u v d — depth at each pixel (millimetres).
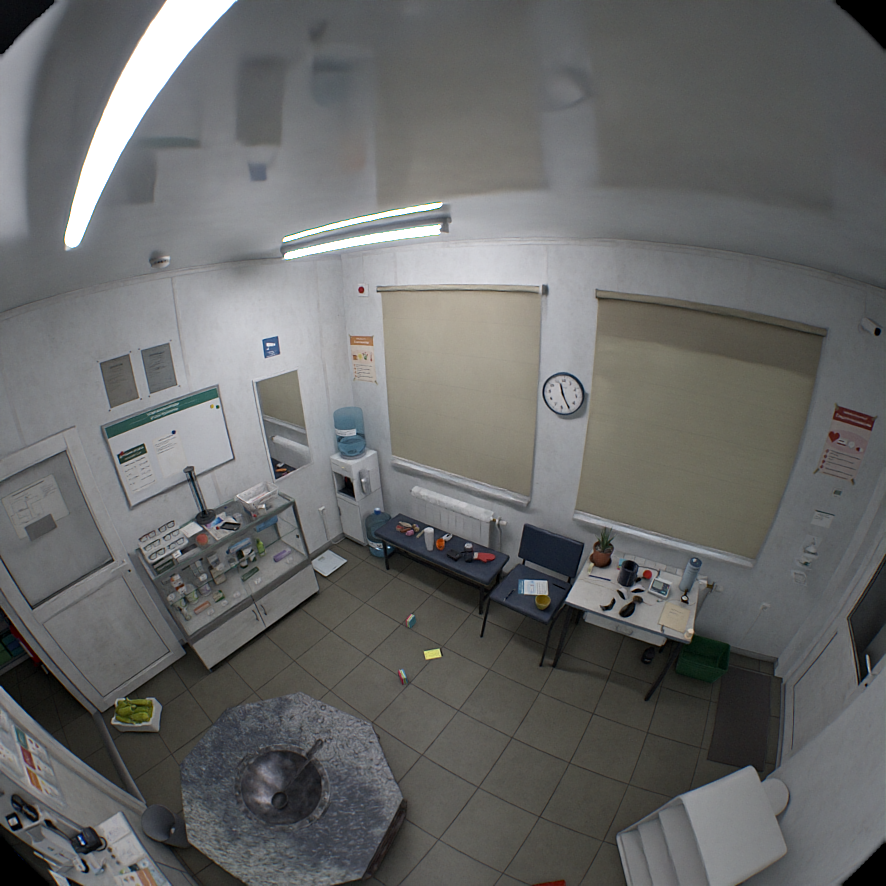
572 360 2343
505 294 2418
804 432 1614
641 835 1072
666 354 1976
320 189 830
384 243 2429
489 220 1527
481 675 2432
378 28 216
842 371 1370
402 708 2194
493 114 436
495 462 2952
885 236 428
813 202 474
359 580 3353
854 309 1216
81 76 126
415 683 2382
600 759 1746
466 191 969
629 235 1656
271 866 893
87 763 1280
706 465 2038
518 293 2365
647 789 1490
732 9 103
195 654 2423
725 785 870
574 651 2558
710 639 2223
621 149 524
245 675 2327
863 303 1167
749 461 1863
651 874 855
